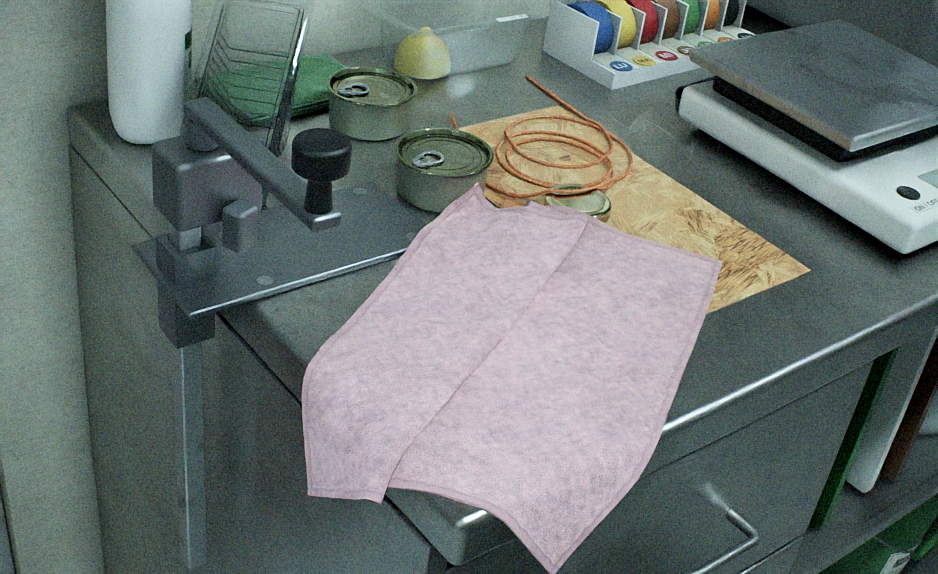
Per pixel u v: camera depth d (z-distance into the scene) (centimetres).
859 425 124.0
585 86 122.2
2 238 109.4
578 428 77.6
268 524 93.4
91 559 138.9
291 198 71.2
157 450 110.7
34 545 132.0
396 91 107.6
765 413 87.1
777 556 112.0
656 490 88.3
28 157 106.8
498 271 90.8
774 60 112.3
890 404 131.5
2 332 114.8
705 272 94.9
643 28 126.9
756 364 86.2
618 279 92.5
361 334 83.0
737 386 83.8
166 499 112.7
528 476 73.2
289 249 90.0
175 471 108.2
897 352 128.9
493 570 79.8
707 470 92.0
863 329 91.8
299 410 82.8
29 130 105.4
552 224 96.8
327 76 115.2
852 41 119.9
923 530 160.9
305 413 79.3
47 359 120.0
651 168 108.8
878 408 133.0
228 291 84.7
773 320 91.2
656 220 101.2
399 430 74.3
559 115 115.5
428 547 73.5
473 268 90.8
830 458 107.1
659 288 92.2
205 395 96.6
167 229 93.5
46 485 128.6
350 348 81.1
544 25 134.7
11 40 99.7
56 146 108.0
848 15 132.8
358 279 89.0
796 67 111.7
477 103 115.8
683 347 86.5
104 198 103.8
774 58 112.8
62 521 132.9
